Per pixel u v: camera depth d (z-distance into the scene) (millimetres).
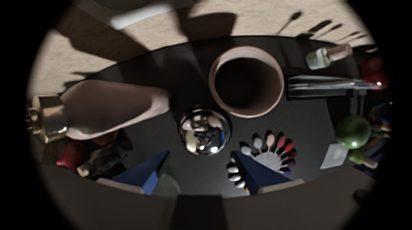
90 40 78
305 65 145
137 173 55
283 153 173
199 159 182
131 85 84
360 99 143
